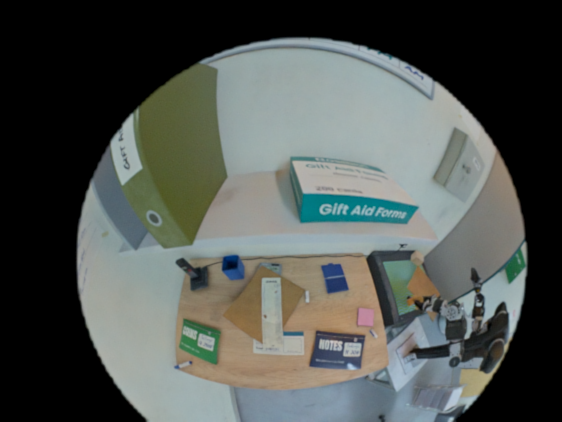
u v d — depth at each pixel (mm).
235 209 220
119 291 146
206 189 197
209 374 336
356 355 422
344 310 541
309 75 90
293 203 235
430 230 251
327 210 193
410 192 373
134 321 186
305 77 95
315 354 428
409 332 701
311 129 224
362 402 719
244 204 228
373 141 239
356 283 610
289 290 559
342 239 215
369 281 620
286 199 241
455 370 582
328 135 238
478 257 335
